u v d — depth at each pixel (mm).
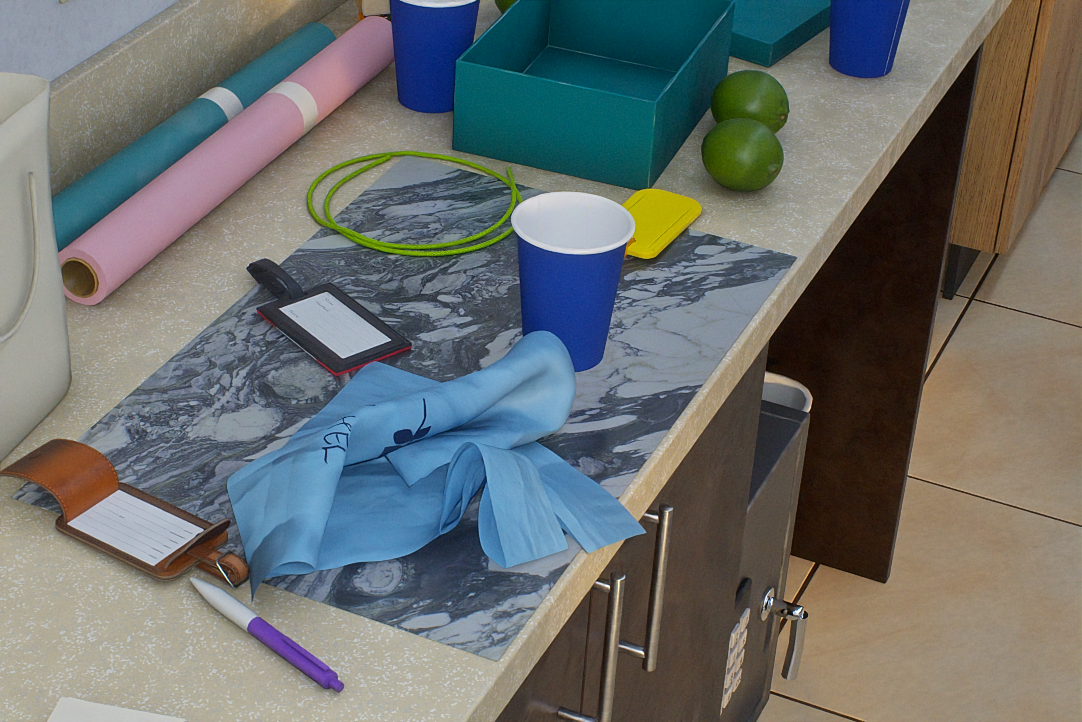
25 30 1751
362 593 1423
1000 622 2896
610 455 1570
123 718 1291
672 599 1889
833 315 2789
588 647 1687
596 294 1619
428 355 1667
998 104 3400
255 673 1354
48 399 1565
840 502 2917
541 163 1930
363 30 2045
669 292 1766
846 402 2841
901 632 2867
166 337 1670
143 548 1443
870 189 1991
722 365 1681
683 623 1948
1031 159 3502
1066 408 3340
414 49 1977
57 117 1792
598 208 1658
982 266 3694
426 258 1790
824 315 2794
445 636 1392
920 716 2731
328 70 1975
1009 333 3516
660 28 2093
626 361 1676
